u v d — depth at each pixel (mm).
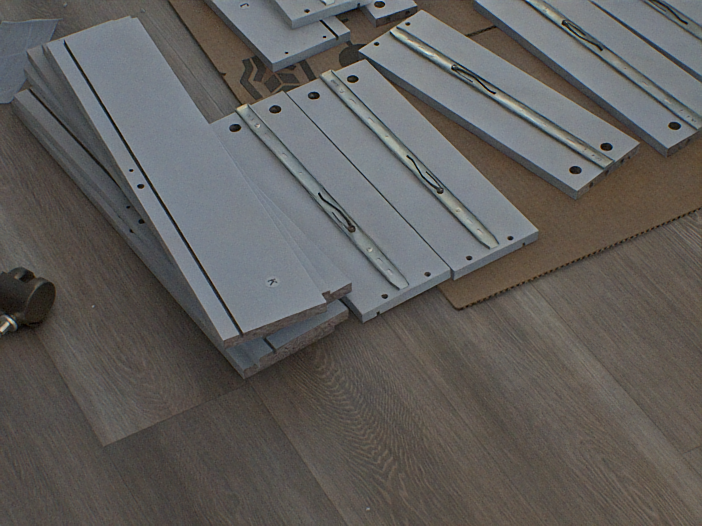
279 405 1755
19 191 1974
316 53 2133
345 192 1943
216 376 1782
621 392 1765
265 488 1683
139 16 2195
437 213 1918
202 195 1839
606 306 1847
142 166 1871
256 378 1780
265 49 2117
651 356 1798
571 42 2124
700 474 1692
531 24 2149
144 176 1869
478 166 1992
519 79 2076
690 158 2000
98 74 1978
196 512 1664
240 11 2169
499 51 2136
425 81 2074
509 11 2167
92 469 1700
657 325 1828
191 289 1749
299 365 1791
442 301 1853
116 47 2012
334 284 1810
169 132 1909
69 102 1990
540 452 1712
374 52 2112
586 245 1903
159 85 1964
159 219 1814
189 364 1793
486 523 1653
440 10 2193
